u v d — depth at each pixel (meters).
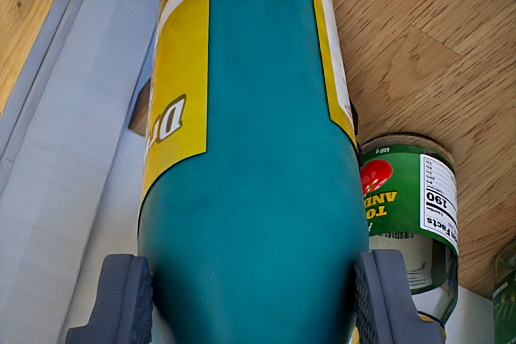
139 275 0.210
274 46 0.266
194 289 0.216
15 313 0.478
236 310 0.211
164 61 0.278
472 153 0.593
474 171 0.607
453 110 0.562
